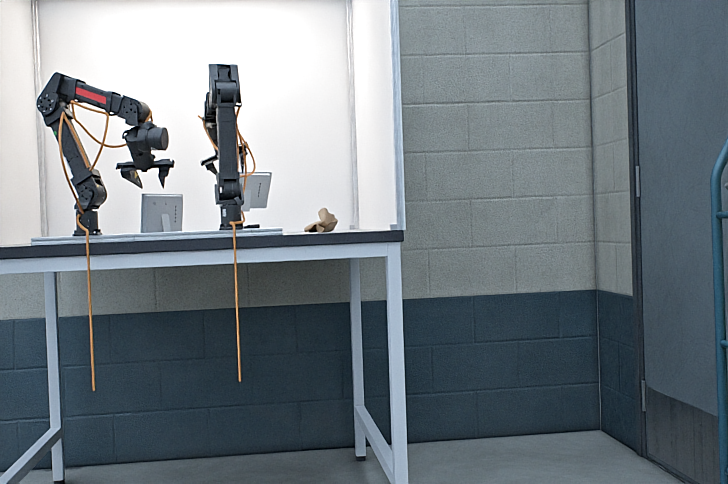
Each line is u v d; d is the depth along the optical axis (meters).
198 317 3.375
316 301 3.425
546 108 3.514
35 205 3.022
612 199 3.354
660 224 2.941
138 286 3.346
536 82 3.507
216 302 3.381
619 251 3.304
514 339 3.520
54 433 2.991
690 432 2.777
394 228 2.276
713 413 2.626
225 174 2.236
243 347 3.397
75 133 2.159
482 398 3.510
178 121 3.171
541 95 3.511
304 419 3.430
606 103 3.378
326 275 3.428
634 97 3.105
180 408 3.375
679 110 2.772
